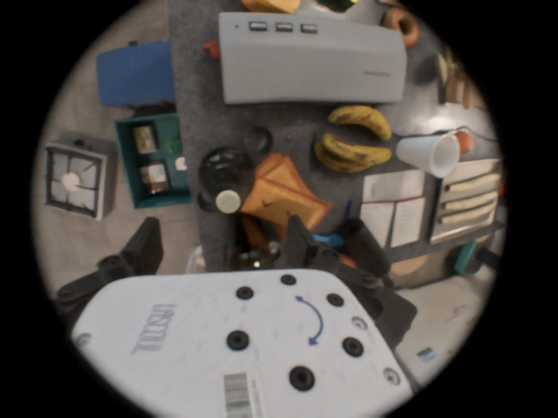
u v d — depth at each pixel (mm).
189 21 344
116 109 1099
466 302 1730
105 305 59
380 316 83
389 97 399
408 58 444
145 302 62
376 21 403
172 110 1168
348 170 474
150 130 1117
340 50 344
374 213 560
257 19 313
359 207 552
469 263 1889
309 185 502
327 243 558
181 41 354
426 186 578
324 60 347
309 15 331
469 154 577
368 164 475
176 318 57
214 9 345
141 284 71
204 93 394
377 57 360
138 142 1114
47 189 1016
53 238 1243
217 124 418
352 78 370
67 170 996
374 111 421
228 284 74
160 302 63
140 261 100
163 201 1193
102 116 1093
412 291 2001
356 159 426
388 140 505
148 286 70
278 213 401
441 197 604
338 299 71
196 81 384
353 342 54
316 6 374
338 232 566
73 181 1054
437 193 597
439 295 1893
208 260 516
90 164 1061
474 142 567
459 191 578
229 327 56
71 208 1085
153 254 120
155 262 123
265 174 397
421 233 637
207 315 60
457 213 622
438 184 586
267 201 388
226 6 347
